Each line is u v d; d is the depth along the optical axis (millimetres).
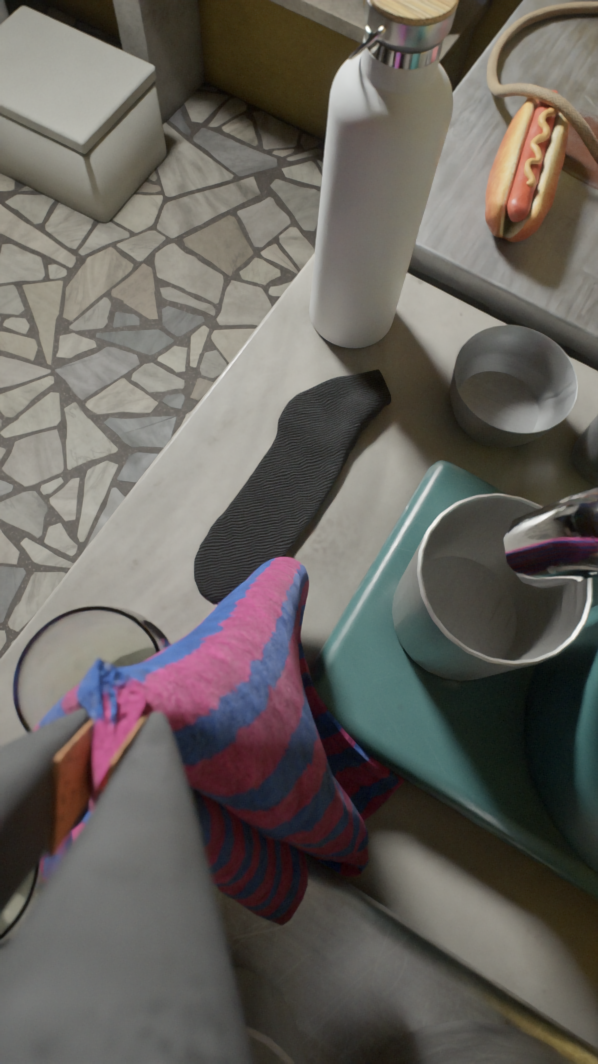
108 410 1493
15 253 1628
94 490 1425
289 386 551
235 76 1800
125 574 488
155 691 154
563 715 367
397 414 547
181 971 67
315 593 491
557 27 696
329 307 527
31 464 1438
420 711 422
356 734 417
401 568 454
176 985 65
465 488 478
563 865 397
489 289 582
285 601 321
